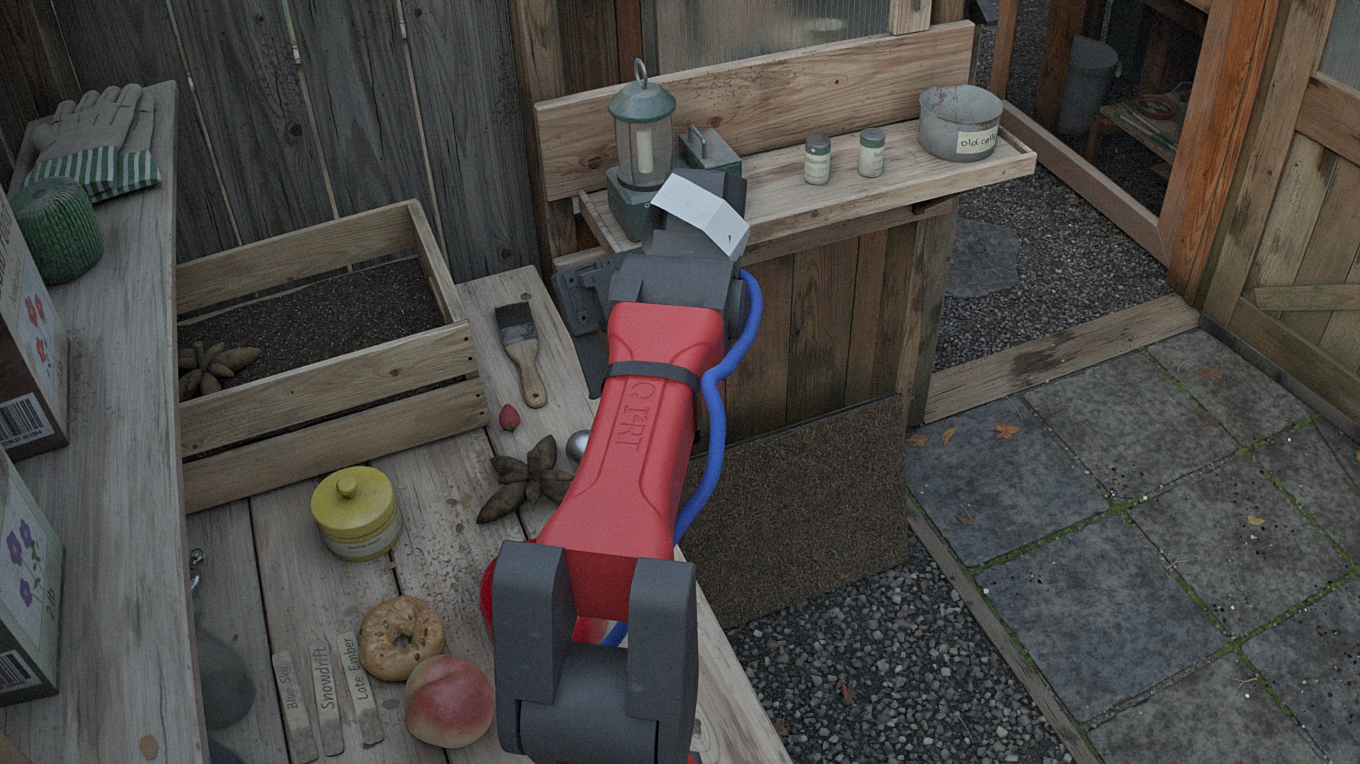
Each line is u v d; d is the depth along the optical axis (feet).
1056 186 10.205
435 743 2.826
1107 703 5.893
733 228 2.252
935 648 6.335
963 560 6.796
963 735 5.849
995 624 6.393
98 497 2.034
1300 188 7.108
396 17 4.051
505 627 1.570
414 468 3.784
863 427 6.286
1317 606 6.249
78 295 2.580
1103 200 9.606
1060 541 6.858
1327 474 7.113
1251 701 5.782
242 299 4.565
